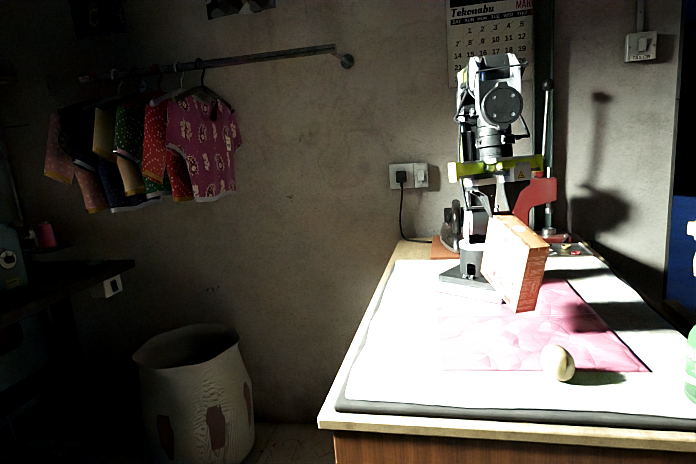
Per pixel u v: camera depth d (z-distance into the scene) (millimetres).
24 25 1801
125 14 1704
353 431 632
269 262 1811
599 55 1414
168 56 1706
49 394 2130
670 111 1408
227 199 1787
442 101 1540
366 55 1558
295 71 1620
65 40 1779
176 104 1274
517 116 722
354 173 1659
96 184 1462
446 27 1487
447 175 1592
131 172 1404
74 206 1943
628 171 1470
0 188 1932
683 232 4400
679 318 1043
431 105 1551
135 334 2028
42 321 2107
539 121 1488
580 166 1496
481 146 799
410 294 1033
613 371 658
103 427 1856
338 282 1768
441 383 665
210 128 1435
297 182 1712
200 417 1564
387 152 1617
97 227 1943
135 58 1735
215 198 1440
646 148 1445
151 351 1759
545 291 981
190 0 1642
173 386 1543
